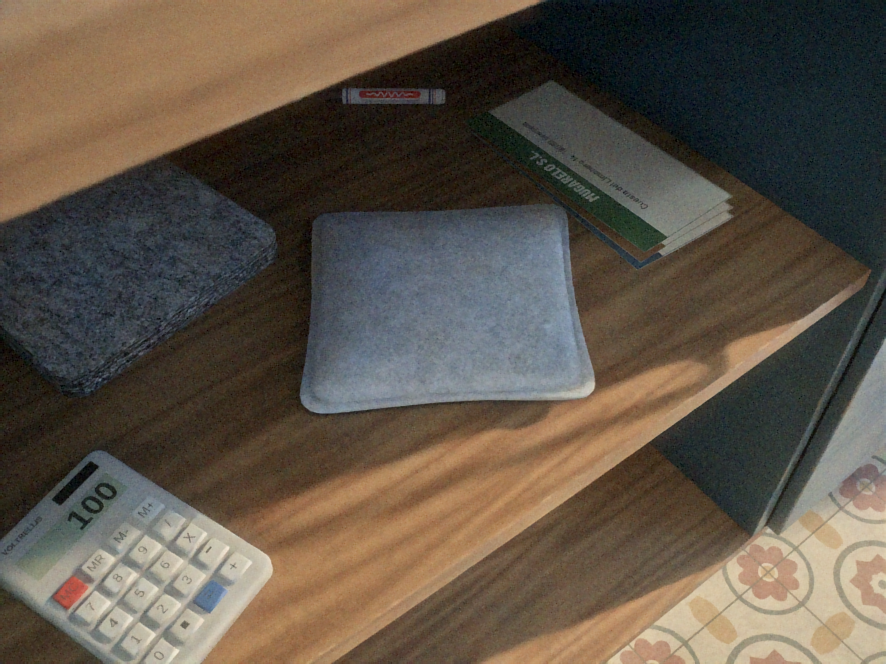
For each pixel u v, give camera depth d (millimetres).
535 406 643
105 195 758
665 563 1014
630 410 640
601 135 838
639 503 1064
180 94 188
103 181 770
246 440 624
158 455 616
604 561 1016
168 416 637
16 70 163
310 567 562
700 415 1010
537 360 637
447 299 670
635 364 667
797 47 693
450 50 939
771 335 686
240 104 199
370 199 786
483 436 626
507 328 653
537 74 911
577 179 797
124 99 181
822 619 1084
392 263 695
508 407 642
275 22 191
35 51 163
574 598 988
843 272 730
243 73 194
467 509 589
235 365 667
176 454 616
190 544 553
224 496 595
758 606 1096
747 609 1094
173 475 605
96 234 727
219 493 596
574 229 762
